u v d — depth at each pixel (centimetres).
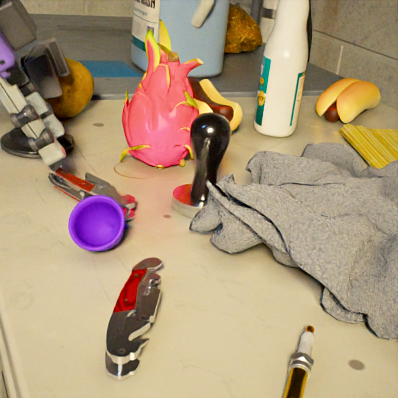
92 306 44.4
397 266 42.1
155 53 68.8
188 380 38.4
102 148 73.0
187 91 68.7
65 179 59.9
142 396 36.7
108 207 51.2
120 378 37.6
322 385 39.1
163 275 49.0
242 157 74.8
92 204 50.6
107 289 46.5
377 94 96.9
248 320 44.7
